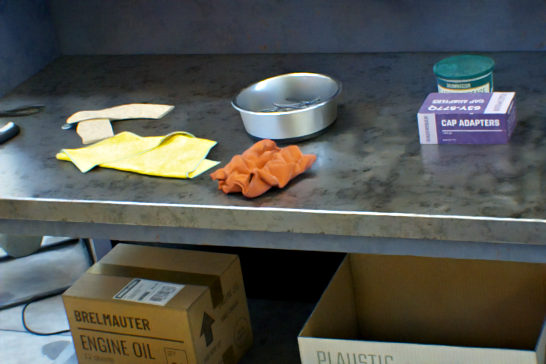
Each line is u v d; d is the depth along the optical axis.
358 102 2.623
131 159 2.514
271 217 2.237
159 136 2.610
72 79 3.013
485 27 2.759
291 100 2.605
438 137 2.372
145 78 2.945
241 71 2.895
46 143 2.665
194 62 2.998
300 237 2.270
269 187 2.279
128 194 2.372
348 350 2.599
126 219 2.356
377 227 2.168
